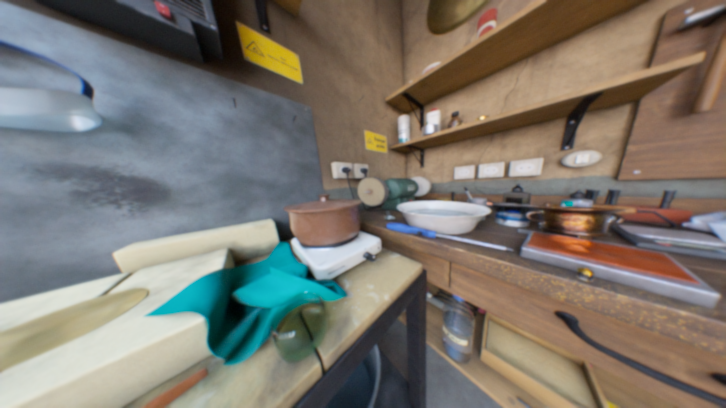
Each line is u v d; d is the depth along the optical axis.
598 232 0.245
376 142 0.711
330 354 0.143
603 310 0.154
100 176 0.245
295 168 0.461
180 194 0.306
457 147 0.702
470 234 0.319
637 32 0.362
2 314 0.156
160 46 0.271
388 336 0.674
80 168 0.233
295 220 0.276
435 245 0.286
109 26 0.235
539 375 0.378
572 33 0.415
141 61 0.261
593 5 0.348
